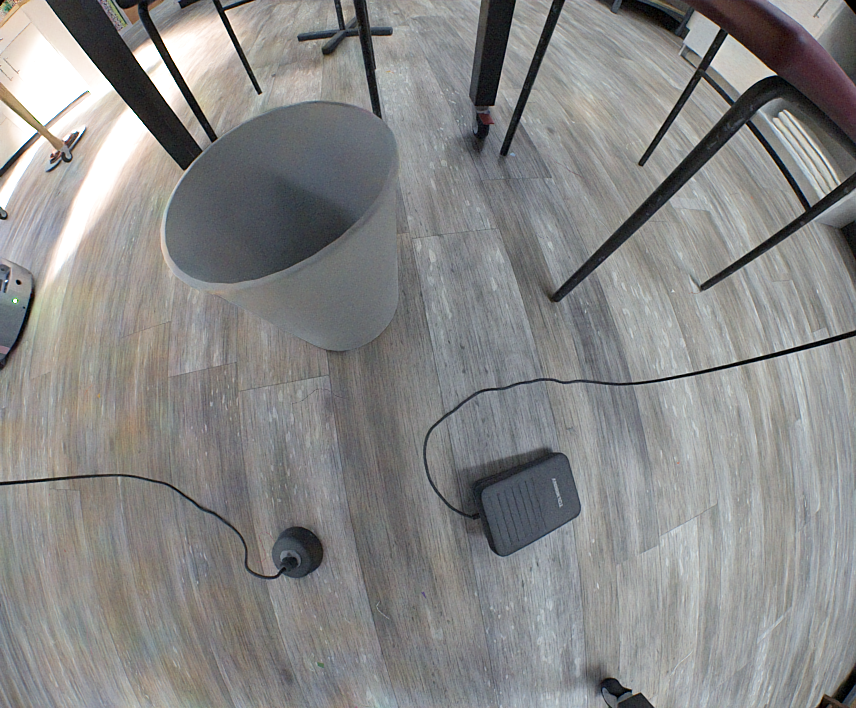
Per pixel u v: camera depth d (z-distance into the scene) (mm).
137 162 607
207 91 686
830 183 487
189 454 418
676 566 371
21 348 464
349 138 268
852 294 533
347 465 421
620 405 441
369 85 433
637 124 630
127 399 438
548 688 326
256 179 294
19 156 839
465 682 335
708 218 549
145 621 333
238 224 310
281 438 429
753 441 419
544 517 358
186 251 224
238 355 459
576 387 448
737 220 557
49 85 602
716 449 419
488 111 514
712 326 477
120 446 416
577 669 333
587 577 377
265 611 361
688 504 398
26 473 382
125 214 552
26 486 374
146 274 502
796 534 359
